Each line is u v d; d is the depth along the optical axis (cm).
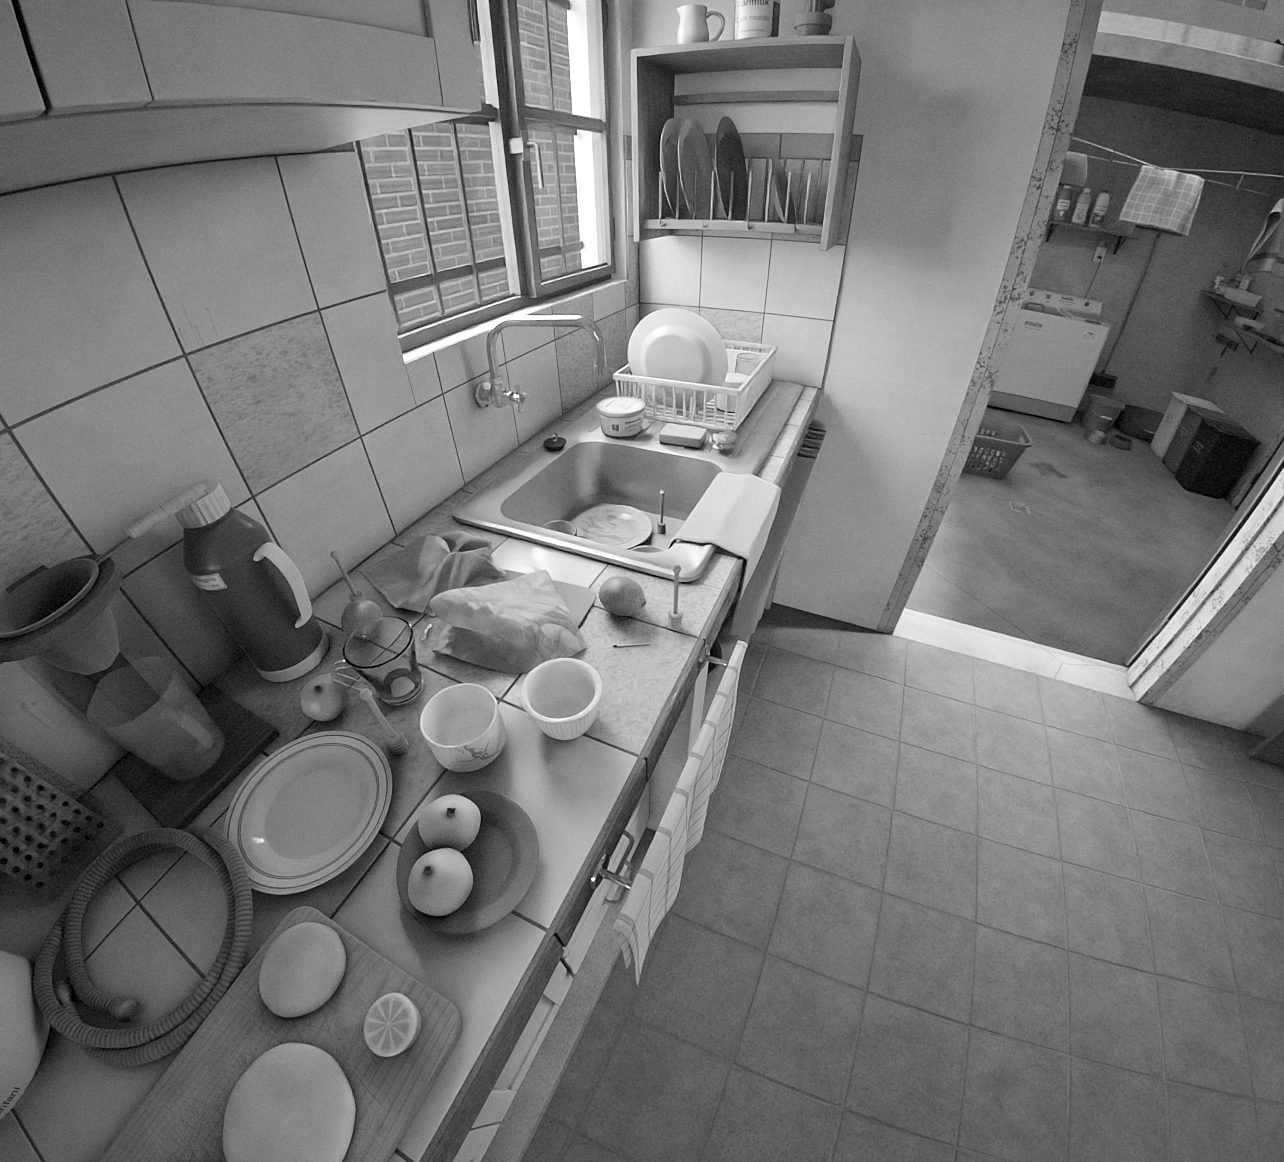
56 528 42.7
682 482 115.0
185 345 50.1
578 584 78.5
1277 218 174.7
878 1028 95.6
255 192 51.0
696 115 115.1
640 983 106.0
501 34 79.3
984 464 281.2
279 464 65.7
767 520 92.4
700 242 134.5
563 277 120.4
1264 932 94.9
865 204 113.1
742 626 173.3
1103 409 332.8
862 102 99.6
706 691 163.1
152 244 43.4
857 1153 77.9
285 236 56.4
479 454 105.2
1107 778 136.8
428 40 36.7
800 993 102.7
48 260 35.5
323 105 33.0
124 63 20.0
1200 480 270.0
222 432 57.2
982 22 80.1
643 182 112.7
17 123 17.7
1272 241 184.4
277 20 26.0
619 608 69.5
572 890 44.6
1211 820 121.3
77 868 41.7
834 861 126.1
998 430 293.3
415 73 37.1
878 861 125.2
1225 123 226.0
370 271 69.4
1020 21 77.0
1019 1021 92.5
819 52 85.7
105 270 40.3
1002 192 98.8
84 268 38.5
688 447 114.2
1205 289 288.6
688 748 95.9
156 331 46.8
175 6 20.7
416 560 82.2
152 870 43.5
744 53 89.9
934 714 160.4
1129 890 110.8
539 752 56.0
